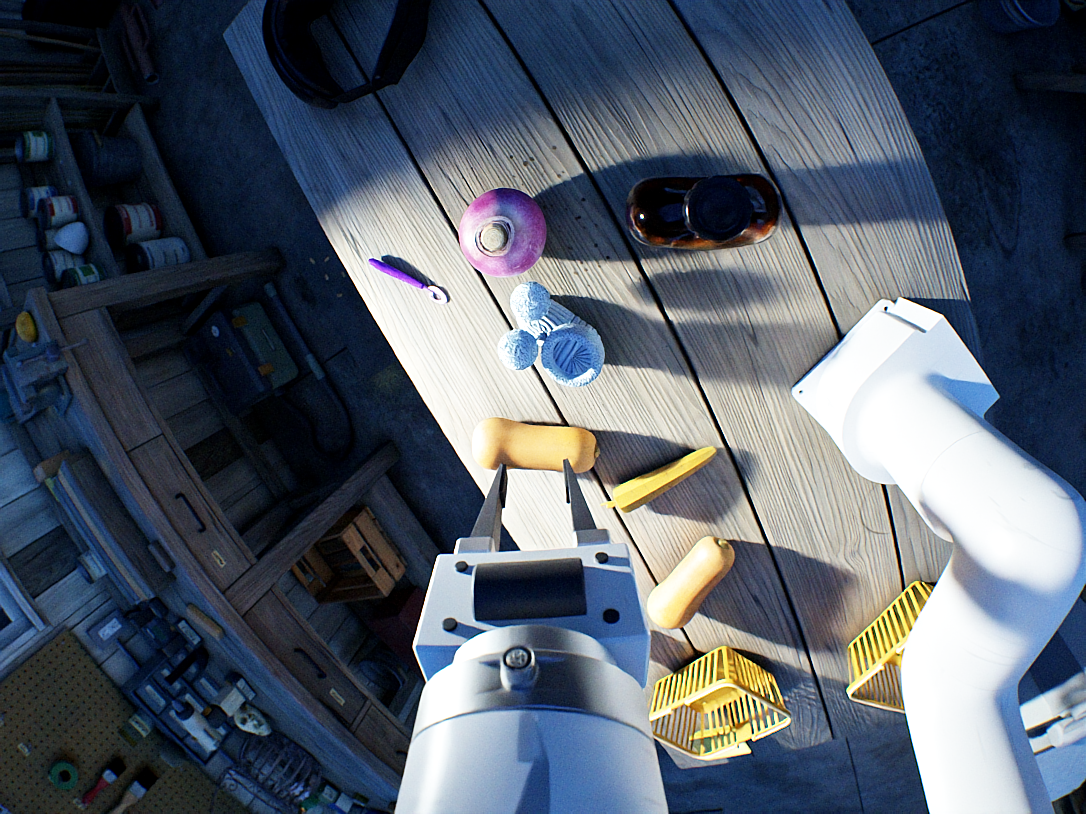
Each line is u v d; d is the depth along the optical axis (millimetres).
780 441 422
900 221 325
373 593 1447
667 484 446
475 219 374
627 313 429
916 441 249
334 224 489
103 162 1290
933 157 874
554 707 101
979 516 172
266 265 1455
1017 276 872
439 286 476
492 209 369
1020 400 955
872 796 1642
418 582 1578
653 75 352
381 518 1517
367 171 458
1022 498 152
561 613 153
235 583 937
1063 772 371
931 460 228
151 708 935
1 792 469
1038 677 473
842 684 492
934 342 285
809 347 386
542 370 473
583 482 502
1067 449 922
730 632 514
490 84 394
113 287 944
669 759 1887
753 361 406
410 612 1489
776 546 458
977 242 893
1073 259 785
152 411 938
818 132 326
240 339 1461
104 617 986
